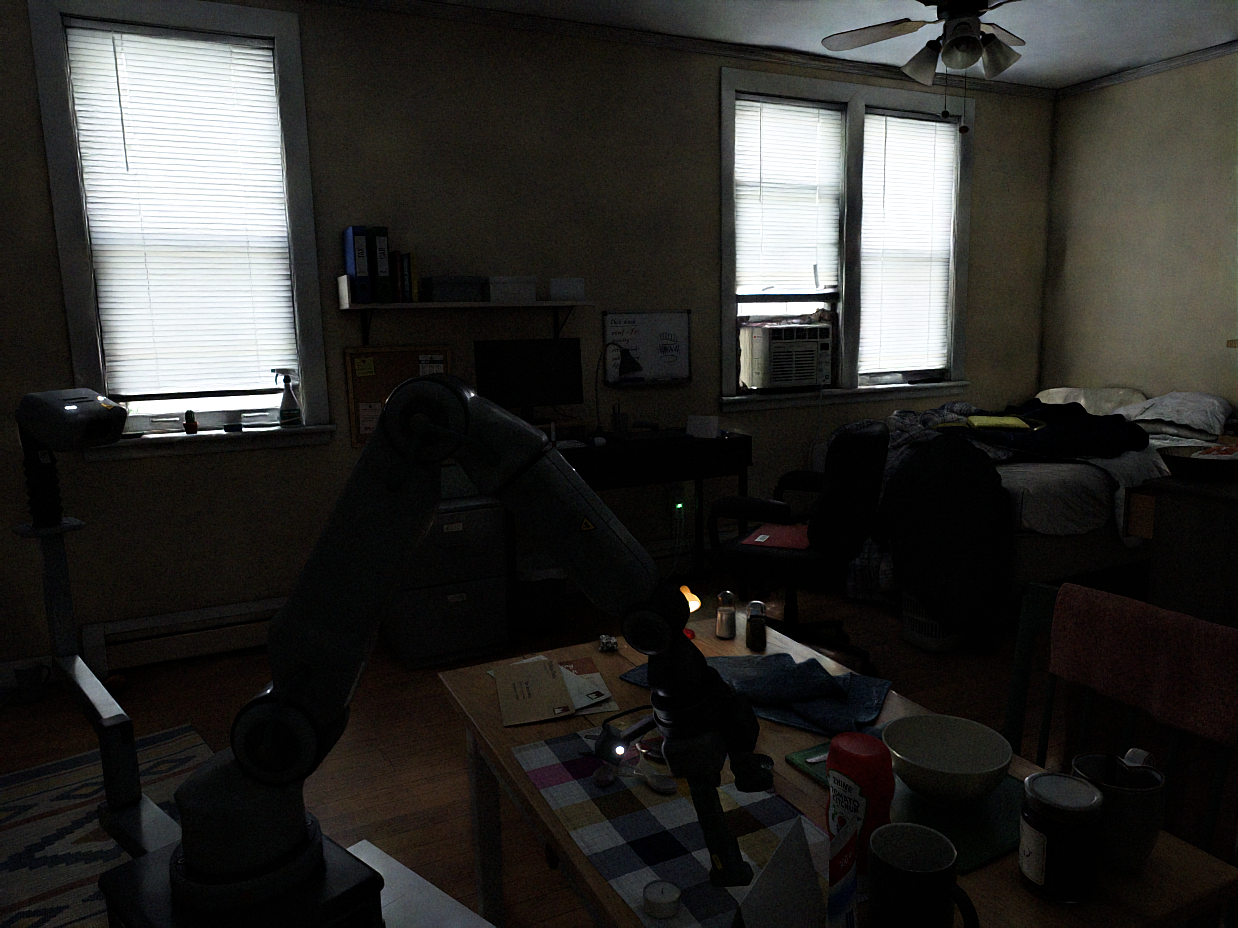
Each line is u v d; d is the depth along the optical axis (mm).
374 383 3721
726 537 4608
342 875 760
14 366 3159
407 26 3597
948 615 3301
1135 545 3708
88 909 2014
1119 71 4864
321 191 3537
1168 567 2594
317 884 748
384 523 692
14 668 3134
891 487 3461
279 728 705
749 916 744
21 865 2186
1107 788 893
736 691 1335
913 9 3802
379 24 3548
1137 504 2715
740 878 721
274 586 3664
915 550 3255
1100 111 5046
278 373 3519
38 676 3164
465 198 3798
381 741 2812
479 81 3756
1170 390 4831
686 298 4353
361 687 3235
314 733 713
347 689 718
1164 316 4823
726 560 3146
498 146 3831
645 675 1444
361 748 2768
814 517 2984
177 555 3482
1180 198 4688
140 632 3418
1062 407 4110
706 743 704
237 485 3546
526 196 3918
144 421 3419
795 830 849
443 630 3414
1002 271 5298
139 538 3414
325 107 3501
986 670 3267
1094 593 1367
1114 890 891
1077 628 1378
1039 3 3762
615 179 4097
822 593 4215
